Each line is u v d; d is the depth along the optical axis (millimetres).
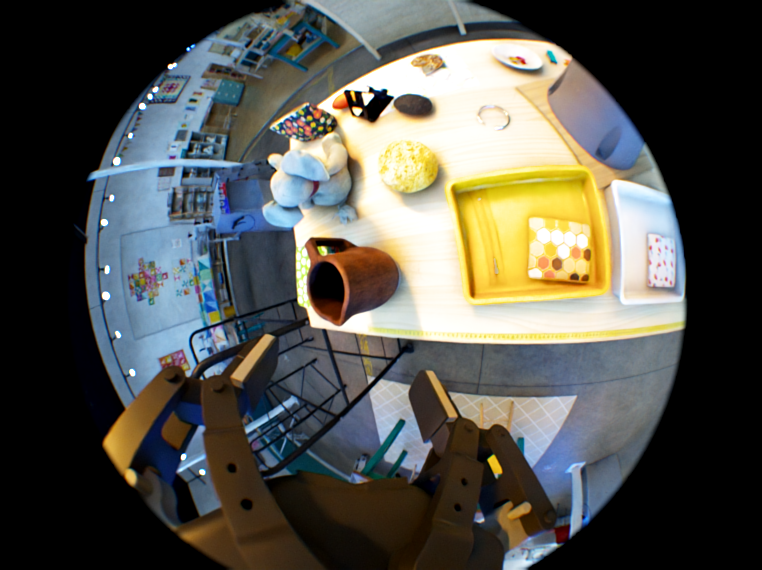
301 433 3599
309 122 330
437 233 337
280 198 304
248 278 2782
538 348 849
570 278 201
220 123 2599
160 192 1889
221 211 1032
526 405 919
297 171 255
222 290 3566
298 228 549
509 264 274
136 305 1701
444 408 69
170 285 2528
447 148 274
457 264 331
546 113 123
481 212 276
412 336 420
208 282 1700
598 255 154
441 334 381
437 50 157
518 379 948
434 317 381
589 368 616
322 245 326
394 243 391
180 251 2704
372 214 401
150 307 2045
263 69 1652
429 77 215
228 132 2800
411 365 1395
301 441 3948
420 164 249
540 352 843
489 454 52
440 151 283
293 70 1242
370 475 999
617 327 147
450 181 258
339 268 258
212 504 1201
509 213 250
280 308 2293
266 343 74
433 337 392
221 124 2645
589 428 548
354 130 361
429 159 250
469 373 1147
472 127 230
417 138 296
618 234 110
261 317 2778
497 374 1032
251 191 1424
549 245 213
